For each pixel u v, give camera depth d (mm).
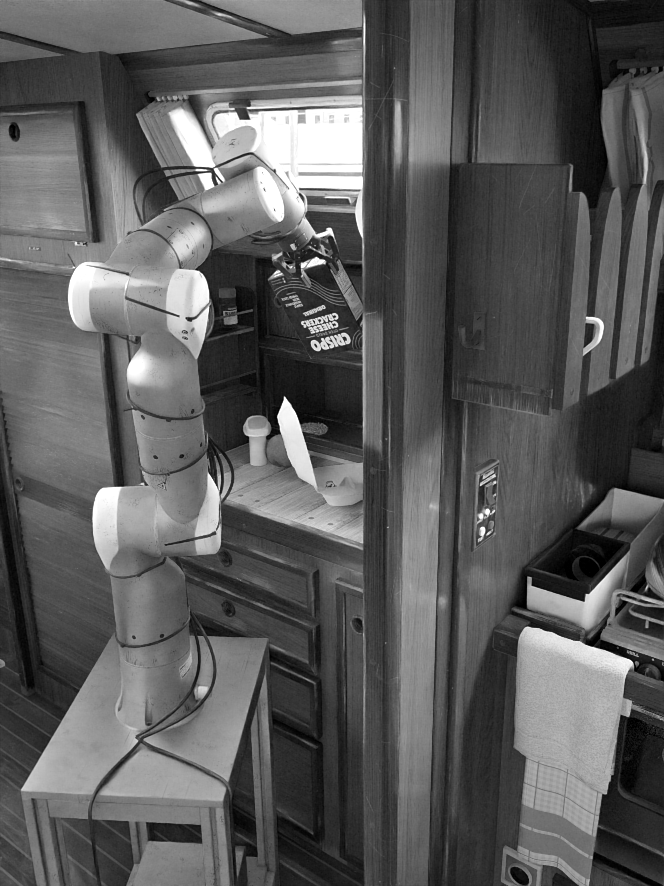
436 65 933
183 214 1401
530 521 1428
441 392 1084
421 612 1160
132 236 1276
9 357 2310
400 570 1091
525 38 1095
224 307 2129
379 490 1033
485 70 1000
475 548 1240
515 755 1514
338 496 1895
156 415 1244
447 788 1343
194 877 1765
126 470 2134
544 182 956
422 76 916
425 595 1159
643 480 1780
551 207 959
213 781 1366
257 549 1861
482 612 1346
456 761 1335
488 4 977
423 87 921
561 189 946
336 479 2054
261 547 1866
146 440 1283
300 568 1779
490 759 1498
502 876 1601
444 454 1127
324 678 1857
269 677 1777
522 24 1082
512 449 1314
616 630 1365
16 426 2384
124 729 1490
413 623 1147
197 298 1187
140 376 1223
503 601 1404
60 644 2576
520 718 1378
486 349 1060
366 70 886
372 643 1112
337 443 2201
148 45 1719
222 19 1438
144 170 1935
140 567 1400
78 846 2172
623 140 1241
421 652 1183
